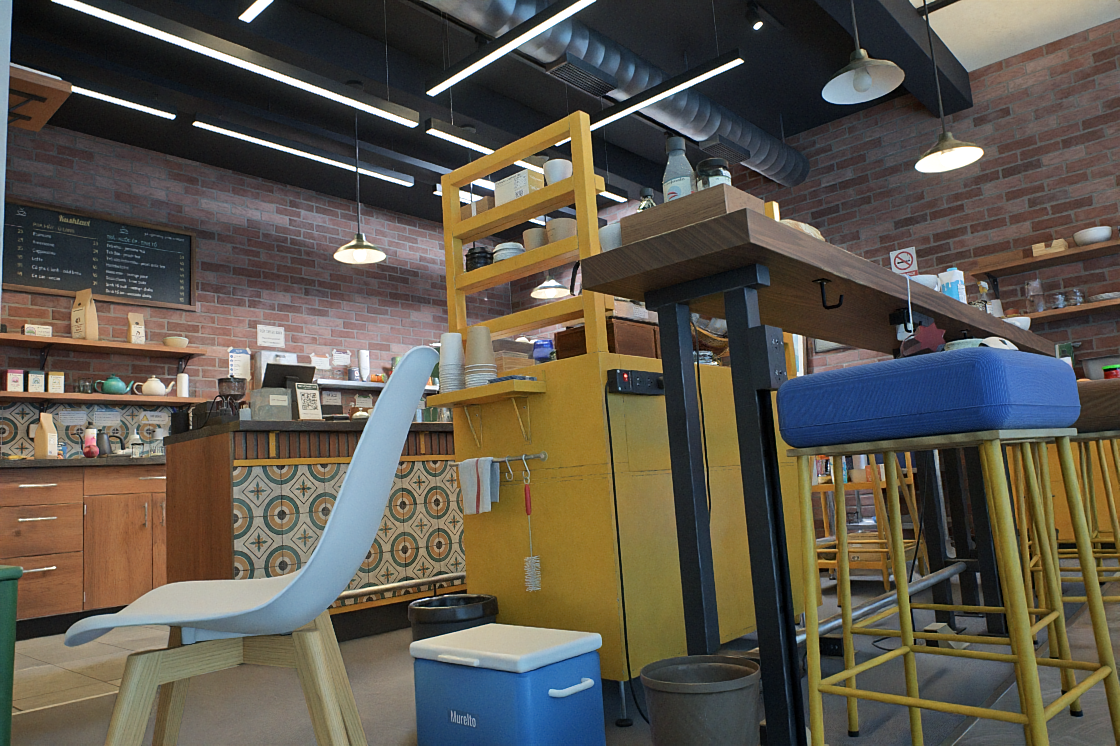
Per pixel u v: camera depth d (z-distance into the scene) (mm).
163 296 5191
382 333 6483
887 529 2811
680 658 1520
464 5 3330
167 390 4991
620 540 1925
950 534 4911
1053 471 4210
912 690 1519
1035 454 2227
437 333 6918
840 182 5514
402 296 6689
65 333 4733
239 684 2624
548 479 2057
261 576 3069
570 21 3734
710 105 4663
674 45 4457
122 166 5118
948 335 2603
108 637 3822
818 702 1300
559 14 3235
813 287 1766
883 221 5298
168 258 5251
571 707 1624
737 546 2328
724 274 1567
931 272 5073
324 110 4916
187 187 5427
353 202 6450
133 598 4276
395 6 3917
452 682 1666
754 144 5090
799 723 1430
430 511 3725
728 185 1448
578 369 2009
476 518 2233
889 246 5264
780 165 5403
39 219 4703
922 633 1629
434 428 3737
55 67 3865
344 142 4942
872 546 3511
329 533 1135
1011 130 4800
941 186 5061
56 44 3757
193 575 3230
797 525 2634
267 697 2422
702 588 1563
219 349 5434
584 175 2033
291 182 5987
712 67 3773
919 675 2148
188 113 4823
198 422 3526
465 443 2282
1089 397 1897
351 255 4128
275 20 3742
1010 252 4566
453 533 3809
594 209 2040
